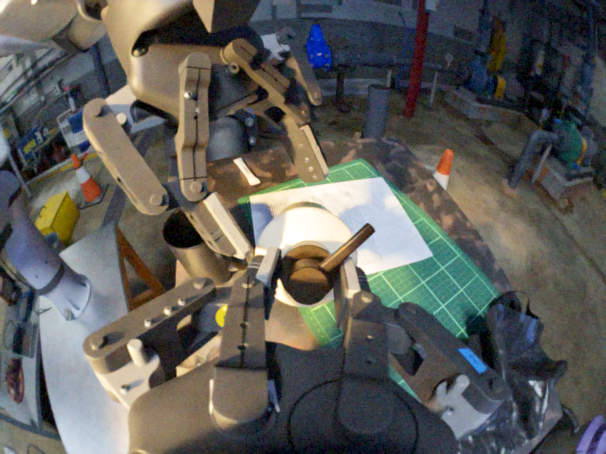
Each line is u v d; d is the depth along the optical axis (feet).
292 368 0.210
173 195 0.342
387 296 1.168
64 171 6.686
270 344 0.240
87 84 6.611
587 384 1.705
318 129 7.125
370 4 7.303
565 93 7.301
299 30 7.918
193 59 0.293
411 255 1.317
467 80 7.922
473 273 1.219
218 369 0.166
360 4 7.287
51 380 1.094
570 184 4.778
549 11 4.610
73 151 7.293
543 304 3.235
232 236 0.403
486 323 0.798
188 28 0.290
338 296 0.402
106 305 1.681
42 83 5.204
